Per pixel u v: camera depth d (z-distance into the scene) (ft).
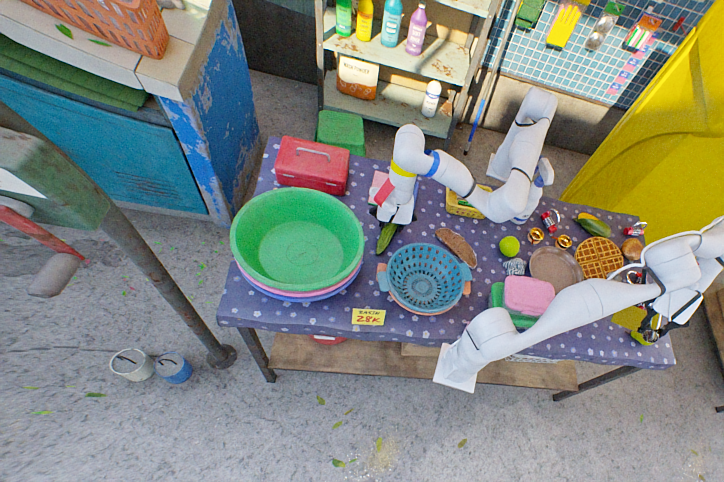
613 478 6.250
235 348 5.445
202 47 4.335
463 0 5.721
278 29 7.082
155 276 3.210
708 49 4.792
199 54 4.279
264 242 3.351
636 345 4.341
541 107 3.997
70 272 2.332
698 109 4.639
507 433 6.054
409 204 3.547
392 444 5.498
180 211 5.898
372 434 5.478
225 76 4.979
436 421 5.811
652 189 5.689
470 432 5.890
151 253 3.031
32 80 4.245
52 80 4.202
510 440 6.021
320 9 5.750
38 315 4.998
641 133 5.858
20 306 5.006
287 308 3.381
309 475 5.048
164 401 4.927
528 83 8.047
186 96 4.097
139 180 5.209
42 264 5.249
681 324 3.712
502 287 3.860
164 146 4.691
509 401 6.292
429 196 4.405
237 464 4.869
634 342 4.352
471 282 4.064
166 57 4.007
